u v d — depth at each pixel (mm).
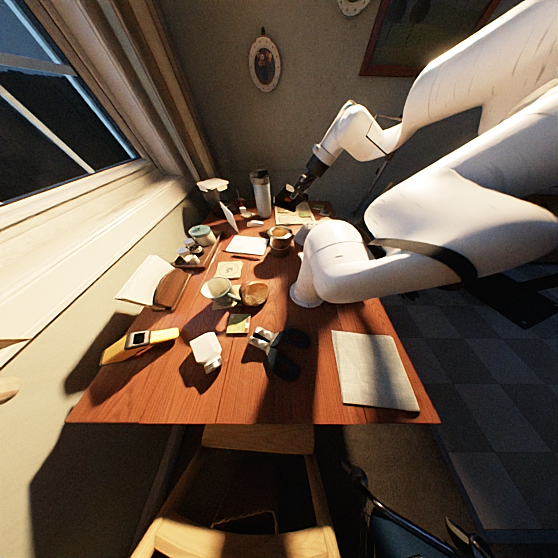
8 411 254
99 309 380
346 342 360
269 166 1078
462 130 890
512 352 952
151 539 251
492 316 1118
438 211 112
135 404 286
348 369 323
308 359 340
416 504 583
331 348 356
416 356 933
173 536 259
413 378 317
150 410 281
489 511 574
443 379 855
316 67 688
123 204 464
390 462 652
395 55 655
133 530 475
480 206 98
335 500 588
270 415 277
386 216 152
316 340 368
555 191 707
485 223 92
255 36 618
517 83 159
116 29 357
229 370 324
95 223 387
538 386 836
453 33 607
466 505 581
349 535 540
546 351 958
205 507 576
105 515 398
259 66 680
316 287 187
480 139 119
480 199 101
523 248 88
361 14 576
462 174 120
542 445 689
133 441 472
